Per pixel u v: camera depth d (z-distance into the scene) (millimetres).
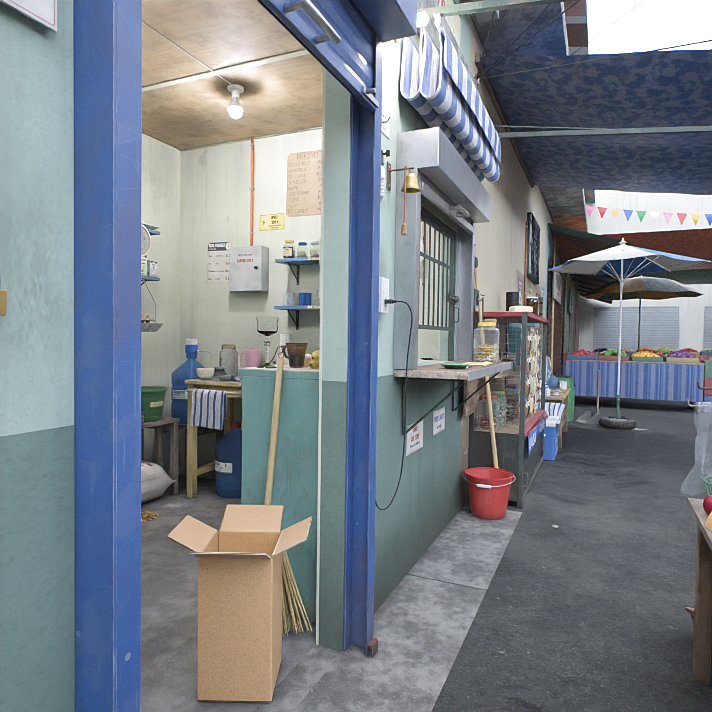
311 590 1995
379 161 1762
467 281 3118
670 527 3071
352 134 1755
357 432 1826
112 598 832
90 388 841
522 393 3347
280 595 1704
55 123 816
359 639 1841
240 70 2781
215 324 3909
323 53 1382
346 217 1764
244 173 3776
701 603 1659
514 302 4259
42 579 817
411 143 2120
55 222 820
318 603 1841
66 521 851
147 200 3727
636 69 3103
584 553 2677
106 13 808
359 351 1816
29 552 797
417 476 2515
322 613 1836
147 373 3769
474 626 1981
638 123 3620
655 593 2262
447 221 2877
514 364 4488
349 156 1755
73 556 864
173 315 3983
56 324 826
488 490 3125
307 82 2901
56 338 827
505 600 2182
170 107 3246
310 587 1997
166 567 2443
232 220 3827
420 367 2345
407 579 2357
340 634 1810
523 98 3735
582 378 8600
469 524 3070
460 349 3144
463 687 1633
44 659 823
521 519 3171
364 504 1822
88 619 855
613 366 8415
